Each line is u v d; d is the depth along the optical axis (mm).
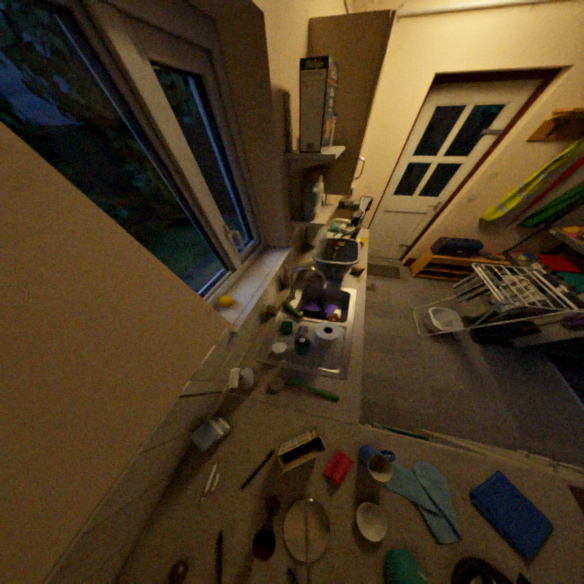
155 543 463
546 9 904
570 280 1518
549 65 1037
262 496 519
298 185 966
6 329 180
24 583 254
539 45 990
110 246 243
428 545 456
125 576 430
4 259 168
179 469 559
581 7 884
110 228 238
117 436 332
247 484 537
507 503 497
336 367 792
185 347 446
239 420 652
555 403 1387
